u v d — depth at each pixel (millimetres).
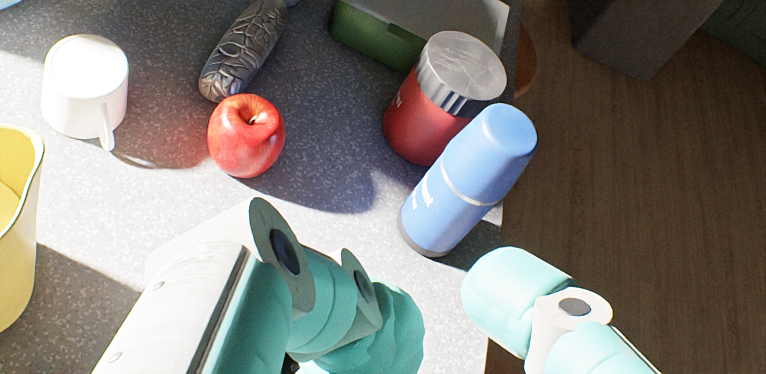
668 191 2446
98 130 654
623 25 2523
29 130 475
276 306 102
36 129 643
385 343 160
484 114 616
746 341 2200
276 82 788
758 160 2820
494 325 182
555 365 160
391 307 162
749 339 2211
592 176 2324
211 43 783
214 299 92
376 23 821
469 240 772
